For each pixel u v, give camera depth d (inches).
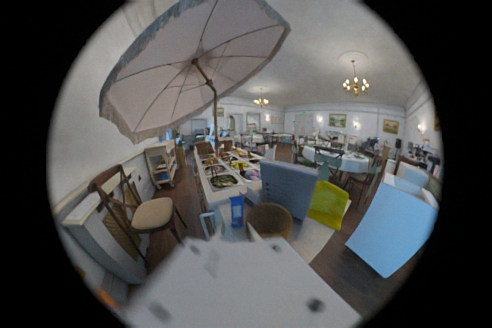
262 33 18.72
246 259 2.28
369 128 130.95
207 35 14.68
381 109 97.14
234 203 10.38
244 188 19.50
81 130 8.97
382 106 92.74
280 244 2.92
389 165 62.72
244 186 20.19
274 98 247.78
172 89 29.21
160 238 33.22
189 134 225.24
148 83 16.19
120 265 9.87
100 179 13.26
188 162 138.38
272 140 321.31
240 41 21.87
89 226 6.42
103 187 16.14
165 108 33.56
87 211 7.18
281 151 208.31
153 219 22.71
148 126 30.42
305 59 75.63
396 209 11.03
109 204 14.97
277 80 142.16
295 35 46.31
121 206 20.18
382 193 16.08
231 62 34.09
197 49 19.48
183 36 10.61
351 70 62.64
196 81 36.66
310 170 8.16
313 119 252.41
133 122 20.92
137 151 48.47
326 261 24.29
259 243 3.10
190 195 67.44
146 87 16.57
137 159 47.89
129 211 23.65
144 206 26.70
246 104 269.09
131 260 14.65
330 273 19.55
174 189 72.82
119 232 17.23
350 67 58.33
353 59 45.07
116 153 27.97
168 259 25.65
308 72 100.45
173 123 47.30
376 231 15.64
